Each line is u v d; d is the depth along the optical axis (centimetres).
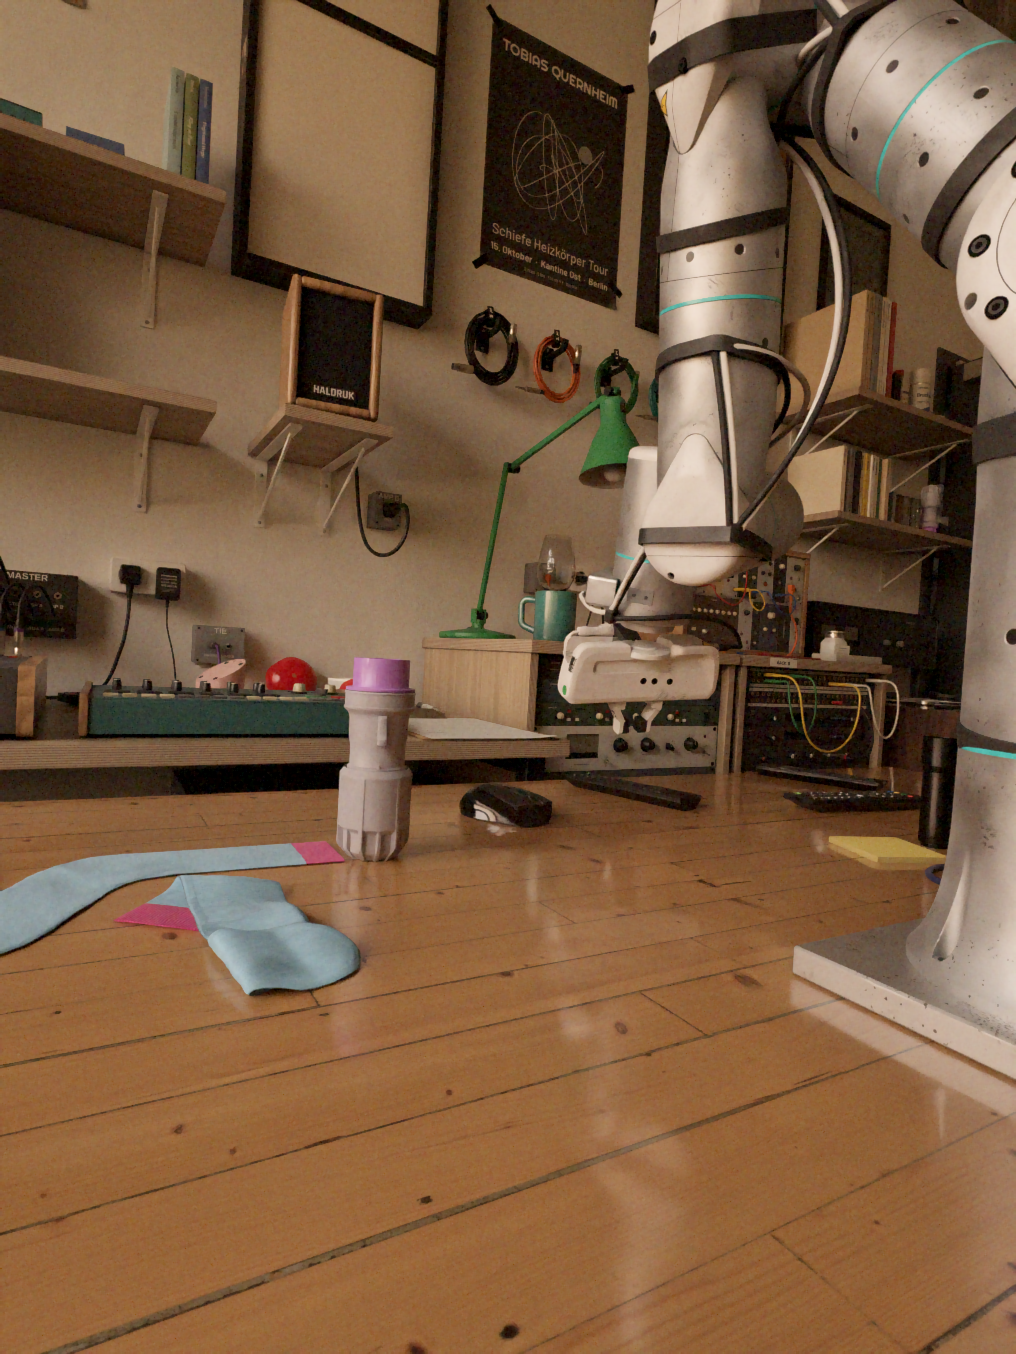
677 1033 34.3
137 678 147.1
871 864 67.3
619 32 196.3
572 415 195.2
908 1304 20.1
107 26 138.9
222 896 47.3
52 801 73.8
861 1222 23.1
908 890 59.7
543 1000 36.8
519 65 182.0
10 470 135.0
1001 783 36.1
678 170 60.3
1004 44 45.7
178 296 147.2
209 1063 29.7
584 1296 19.8
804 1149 26.5
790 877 61.5
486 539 184.3
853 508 216.6
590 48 192.1
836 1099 29.7
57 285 137.1
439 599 178.8
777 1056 32.7
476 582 183.6
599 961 42.0
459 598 181.5
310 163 151.6
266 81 146.8
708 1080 30.5
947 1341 19.1
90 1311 18.6
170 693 96.7
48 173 121.2
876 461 221.3
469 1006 35.8
